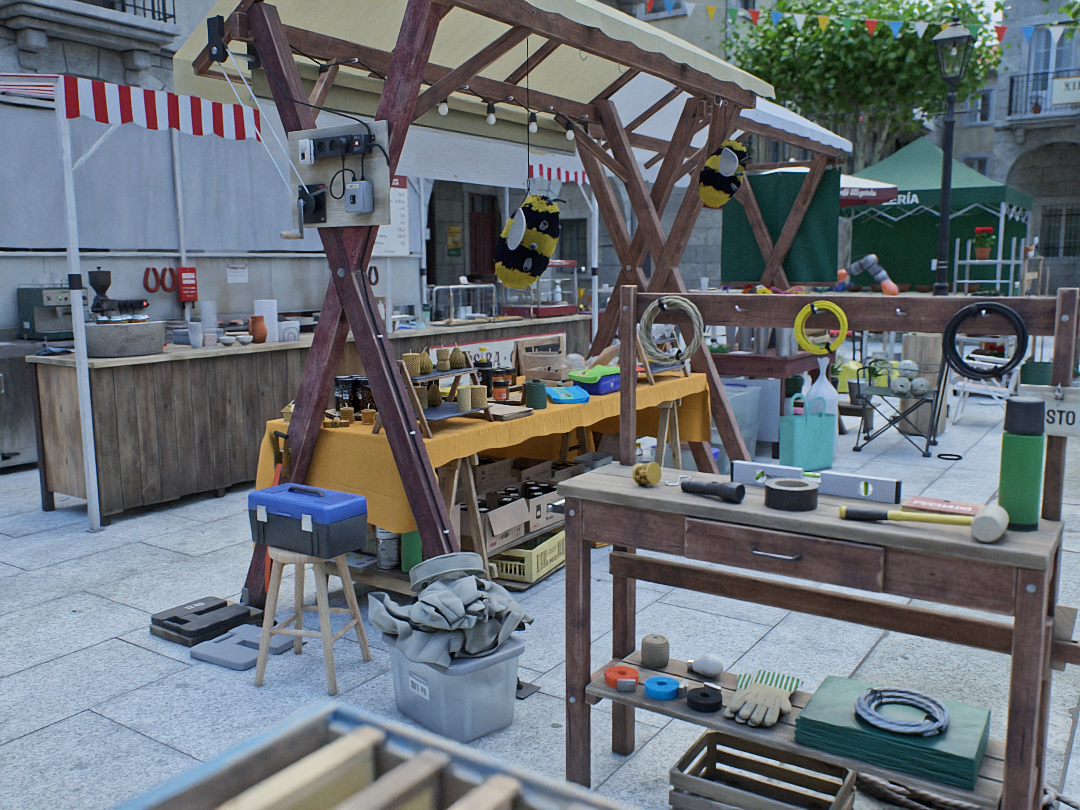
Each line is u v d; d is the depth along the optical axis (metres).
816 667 3.172
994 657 3.240
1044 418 1.853
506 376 4.497
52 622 3.631
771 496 2.063
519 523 3.891
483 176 5.053
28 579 4.137
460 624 2.593
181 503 5.448
